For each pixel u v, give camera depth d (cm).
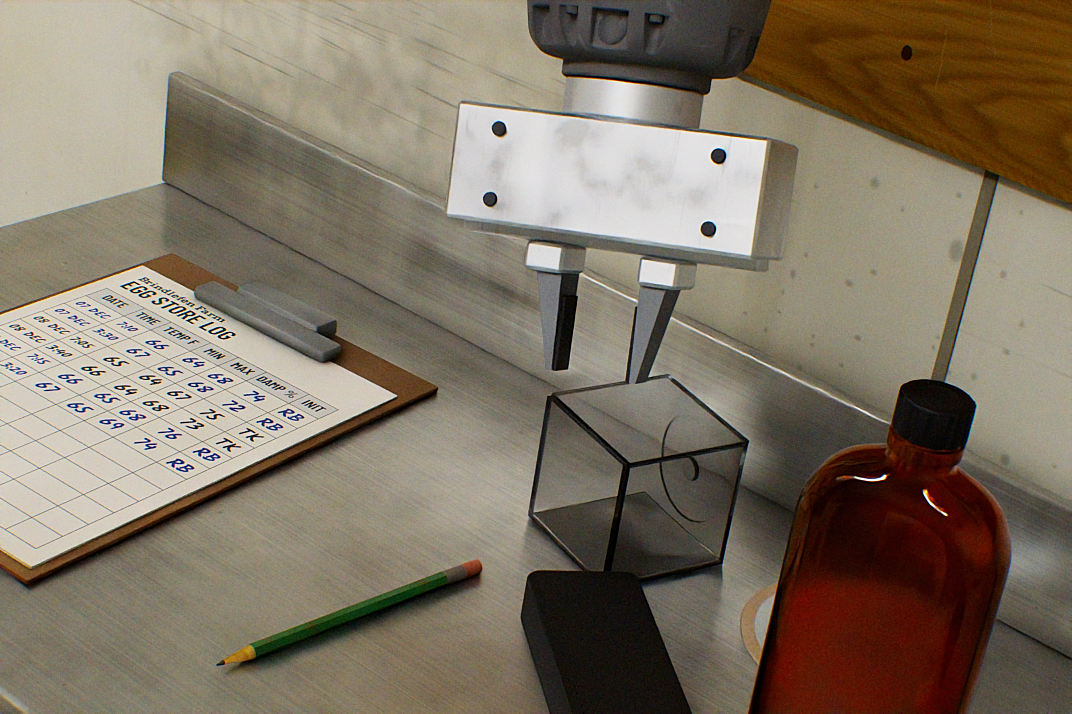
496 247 127.9
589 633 100.8
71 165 156.0
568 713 95.4
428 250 131.7
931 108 106.3
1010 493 109.2
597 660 99.0
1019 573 110.2
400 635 103.0
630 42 83.2
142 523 107.9
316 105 137.2
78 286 130.3
